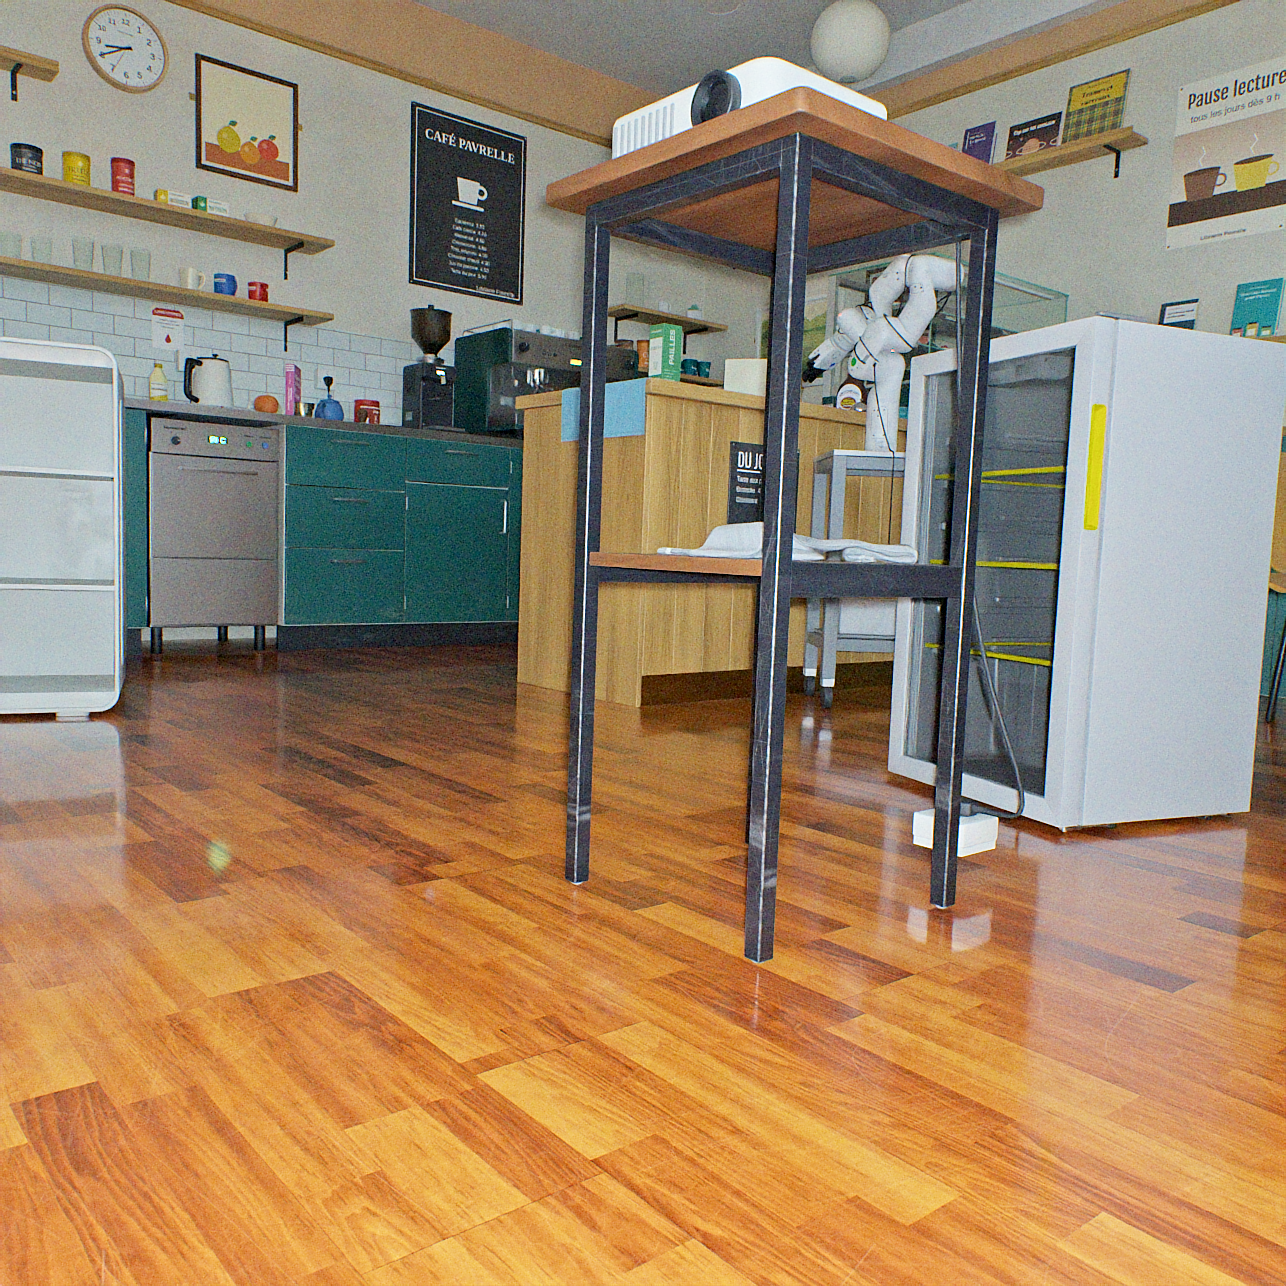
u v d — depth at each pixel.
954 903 1.471
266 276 4.720
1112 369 1.830
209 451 4.069
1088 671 1.862
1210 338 1.900
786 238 1.175
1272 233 4.013
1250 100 4.056
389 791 2.018
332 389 4.891
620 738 2.657
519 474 4.902
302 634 4.408
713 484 3.289
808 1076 0.984
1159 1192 0.827
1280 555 3.463
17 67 4.019
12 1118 0.871
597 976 1.192
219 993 1.115
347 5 4.840
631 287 5.955
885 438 3.331
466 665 4.068
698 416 3.228
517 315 5.520
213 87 4.511
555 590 3.467
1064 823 1.873
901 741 2.265
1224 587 1.970
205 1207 0.765
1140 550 1.883
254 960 1.203
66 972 1.155
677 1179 0.817
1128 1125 0.922
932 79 5.090
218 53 4.521
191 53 4.457
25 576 2.930
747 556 1.324
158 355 4.468
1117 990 1.210
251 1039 1.017
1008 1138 0.893
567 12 5.073
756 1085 0.964
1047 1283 0.718
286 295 4.781
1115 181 4.448
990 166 1.308
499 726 2.764
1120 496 1.854
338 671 3.750
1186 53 4.228
